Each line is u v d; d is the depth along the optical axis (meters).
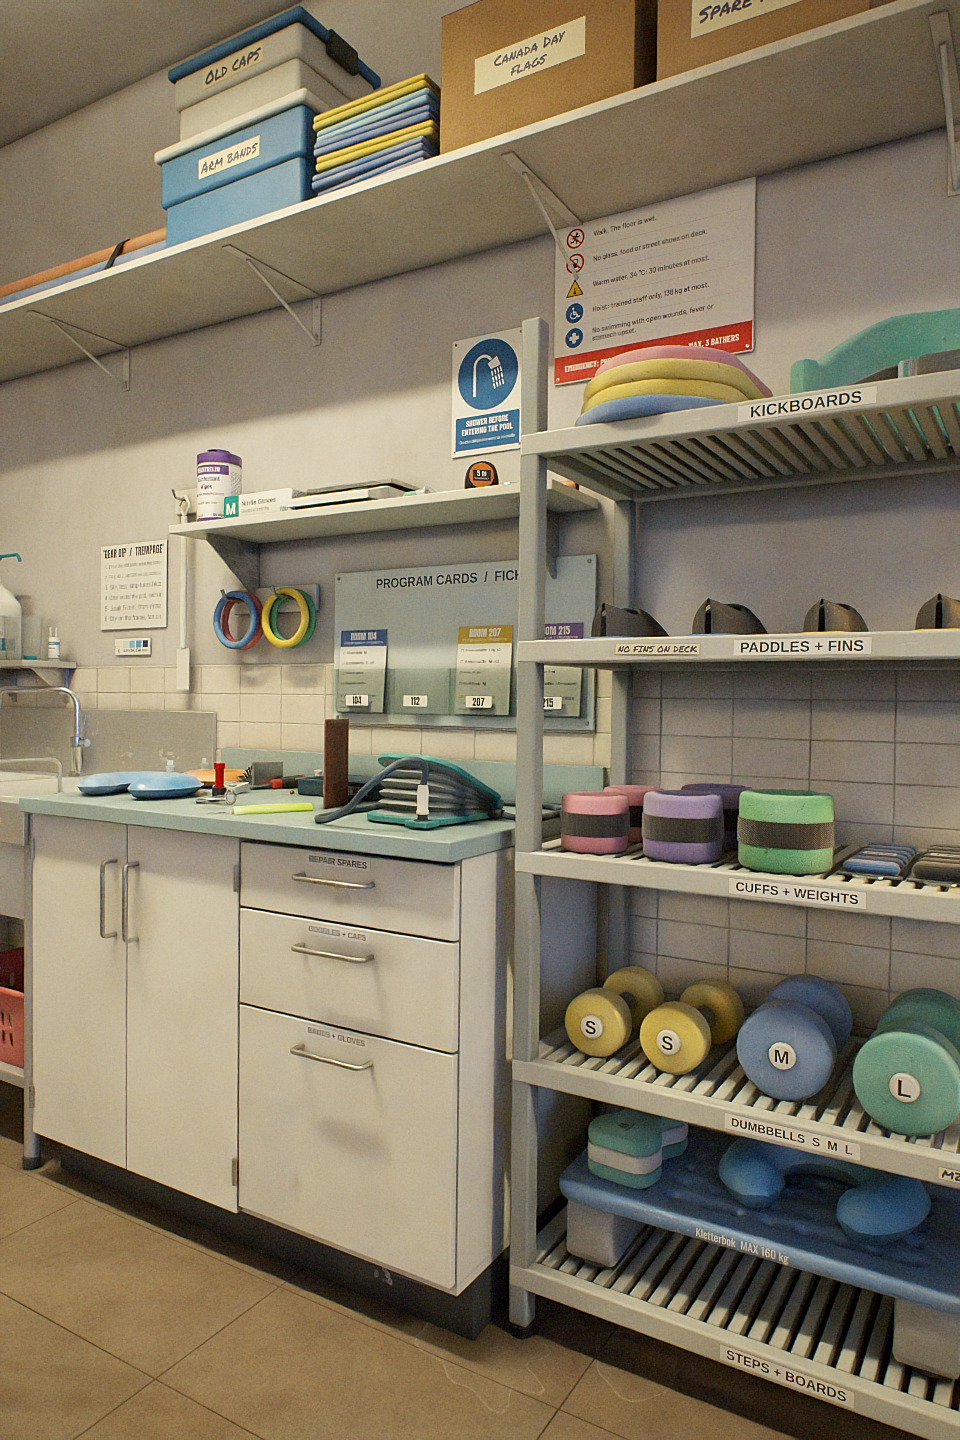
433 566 2.334
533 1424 1.493
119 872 2.049
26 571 3.204
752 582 1.947
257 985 1.843
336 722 2.056
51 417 3.125
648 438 1.551
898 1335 1.425
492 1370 1.613
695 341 1.996
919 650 1.345
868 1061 1.429
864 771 1.836
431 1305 1.731
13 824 2.253
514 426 2.224
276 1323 1.727
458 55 1.912
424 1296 1.739
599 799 1.649
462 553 2.308
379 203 2.053
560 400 2.167
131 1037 2.036
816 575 1.882
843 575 1.856
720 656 1.492
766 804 1.489
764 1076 1.538
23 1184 2.206
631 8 1.719
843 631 1.488
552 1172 1.945
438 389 2.338
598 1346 1.677
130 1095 2.040
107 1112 2.080
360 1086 1.715
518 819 1.684
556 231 2.160
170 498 2.836
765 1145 1.685
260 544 2.650
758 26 1.610
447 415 2.326
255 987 1.846
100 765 2.989
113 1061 2.068
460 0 2.292
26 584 3.205
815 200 1.874
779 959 1.924
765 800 1.490
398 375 2.400
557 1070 1.649
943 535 1.764
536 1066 1.670
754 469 1.849
